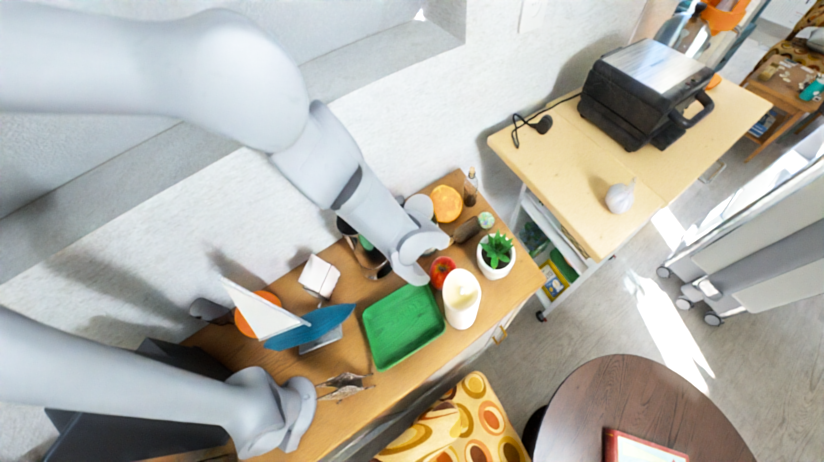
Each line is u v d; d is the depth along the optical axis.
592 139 0.530
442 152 0.583
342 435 0.388
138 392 0.165
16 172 0.259
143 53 0.092
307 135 0.169
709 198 1.474
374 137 0.448
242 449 0.272
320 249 0.565
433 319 0.464
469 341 0.444
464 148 0.618
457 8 0.395
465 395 0.708
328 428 0.394
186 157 0.333
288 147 0.155
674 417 0.525
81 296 0.315
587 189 0.462
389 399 0.409
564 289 1.106
